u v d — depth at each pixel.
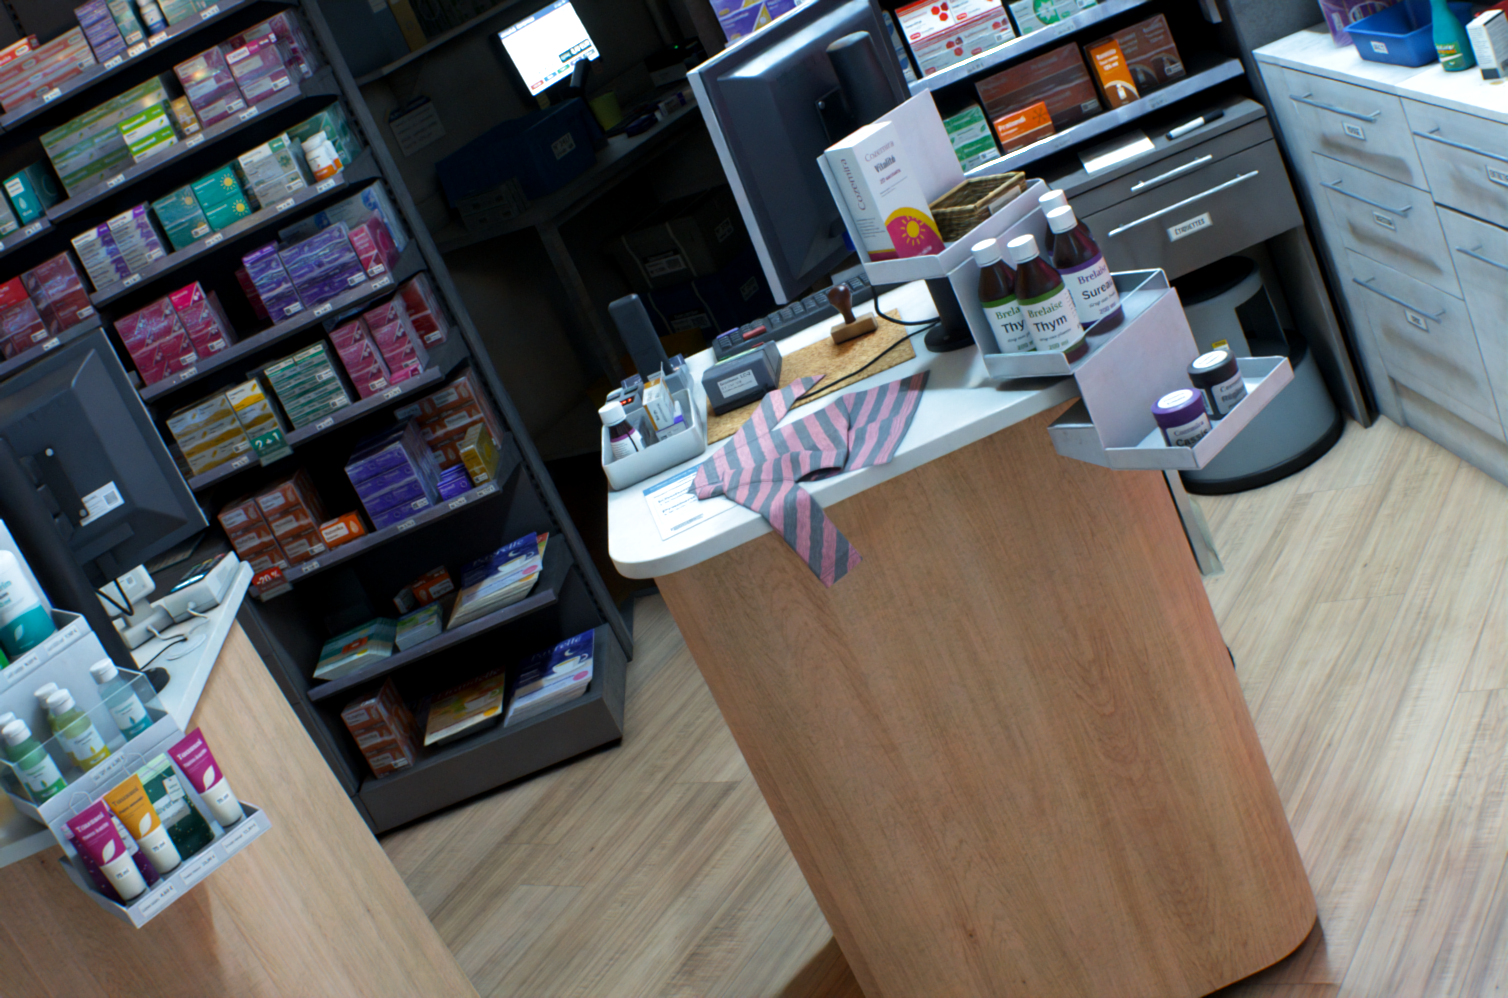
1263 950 2.629
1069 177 3.994
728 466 2.440
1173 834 2.554
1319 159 3.832
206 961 2.494
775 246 2.465
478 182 5.762
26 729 2.255
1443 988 2.478
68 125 3.959
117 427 2.684
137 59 3.800
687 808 3.901
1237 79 4.139
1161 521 2.448
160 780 2.293
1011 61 4.068
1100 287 2.224
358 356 4.041
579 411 6.298
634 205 6.789
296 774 2.908
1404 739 3.048
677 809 3.915
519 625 4.636
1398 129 3.351
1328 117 3.670
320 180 3.923
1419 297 3.628
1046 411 2.352
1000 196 2.316
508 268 6.261
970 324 2.253
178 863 2.245
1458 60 3.170
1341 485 3.954
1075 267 2.215
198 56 3.818
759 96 2.407
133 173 3.873
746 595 2.396
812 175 2.466
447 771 4.301
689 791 3.965
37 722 2.361
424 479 4.185
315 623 4.531
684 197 6.503
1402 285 3.691
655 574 2.276
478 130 6.233
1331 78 3.568
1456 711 3.050
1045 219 2.339
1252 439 4.078
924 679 2.450
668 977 3.350
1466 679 3.118
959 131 3.983
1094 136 4.220
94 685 2.413
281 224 4.292
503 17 6.390
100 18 3.784
